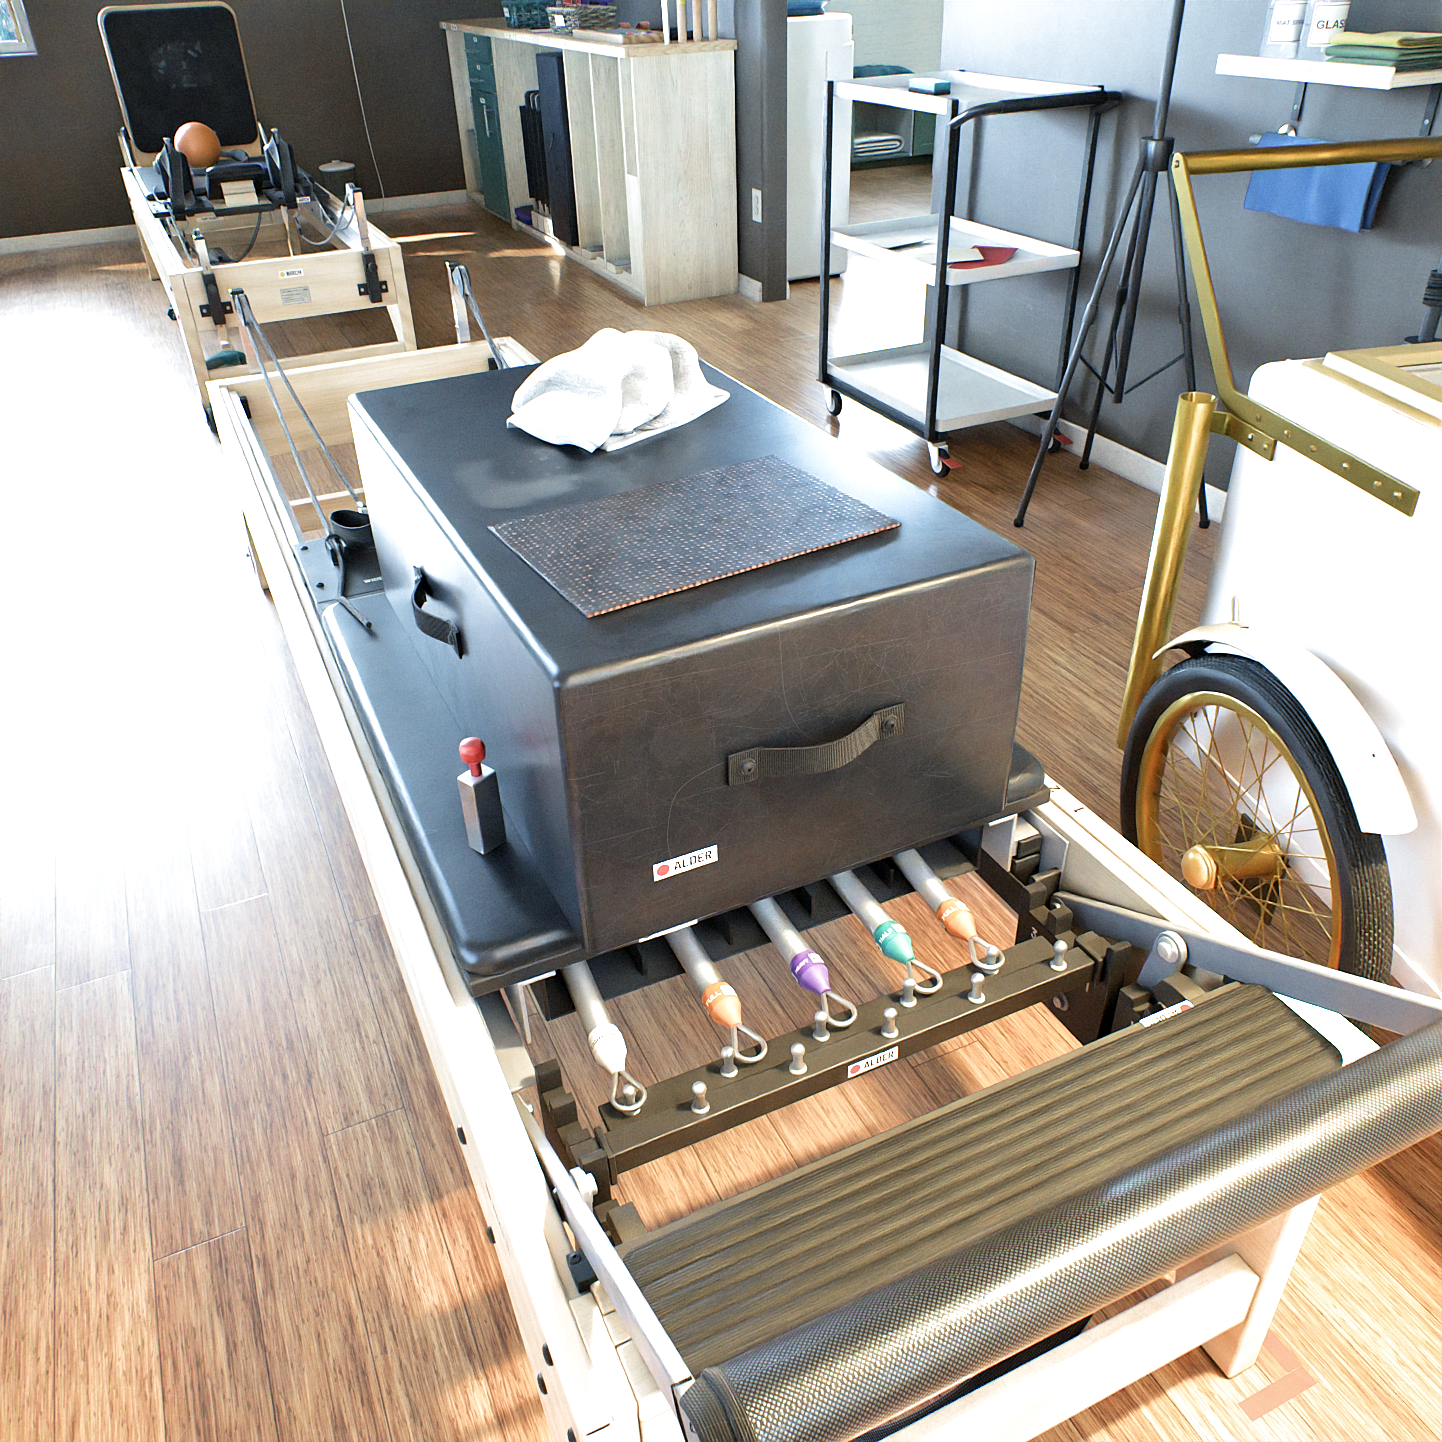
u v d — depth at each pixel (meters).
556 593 0.944
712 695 0.899
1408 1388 1.170
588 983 1.084
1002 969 1.116
